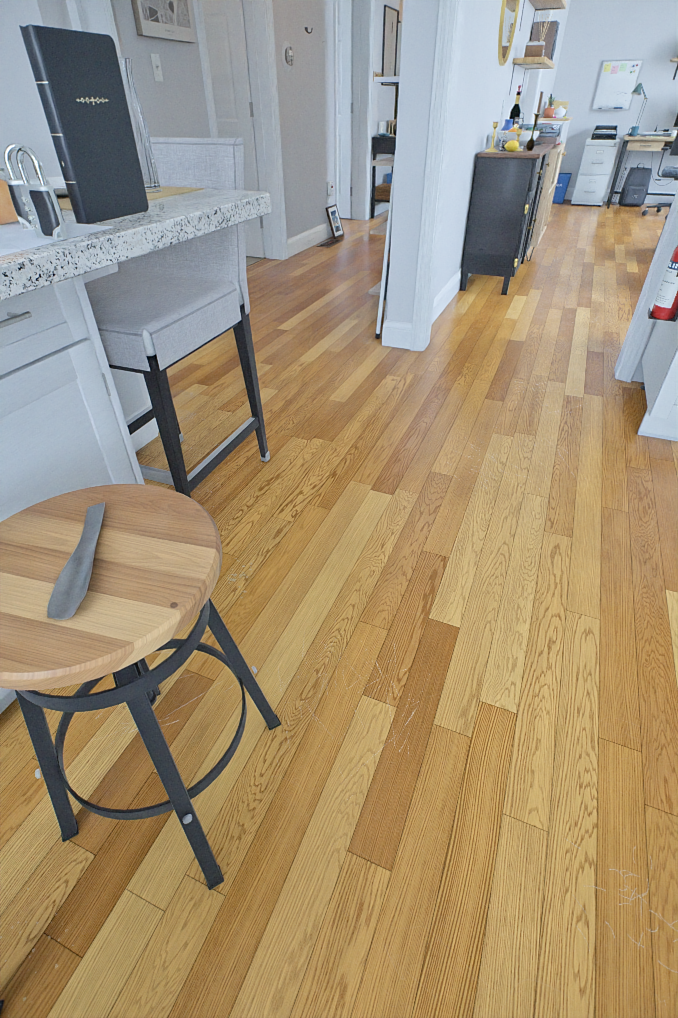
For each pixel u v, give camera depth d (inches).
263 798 38.54
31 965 31.11
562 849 35.81
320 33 162.41
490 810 37.81
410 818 37.42
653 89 242.89
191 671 47.24
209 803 38.29
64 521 27.71
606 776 39.69
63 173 28.10
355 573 57.02
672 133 233.00
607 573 56.84
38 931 32.39
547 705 44.40
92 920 32.81
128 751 41.40
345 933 32.24
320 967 30.97
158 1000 29.86
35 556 25.56
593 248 184.63
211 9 138.41
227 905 33.40
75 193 28.54
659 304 73.49
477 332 117.15
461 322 122.58
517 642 49.61
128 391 73.68
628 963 31.05
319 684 46.11
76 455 41.80
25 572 24.69
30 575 24.53
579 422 83.81
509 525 63.40
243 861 35.34
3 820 37.44
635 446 77.86
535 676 46.65
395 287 103.29
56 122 26.55
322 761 40.70
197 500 67.73
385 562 58.37
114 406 43.98
